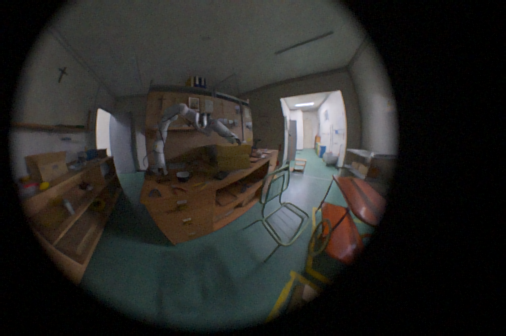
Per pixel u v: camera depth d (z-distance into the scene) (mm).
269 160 1032
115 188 930
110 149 1706
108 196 559
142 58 859
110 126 1700
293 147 2243
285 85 1384
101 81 694
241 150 793
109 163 1010
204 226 529
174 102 1055
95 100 706
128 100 2124
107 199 527
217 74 1905
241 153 794
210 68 1647
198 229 500
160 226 348
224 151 771
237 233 525
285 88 1421
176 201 429
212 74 1913
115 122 1796
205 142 1272
